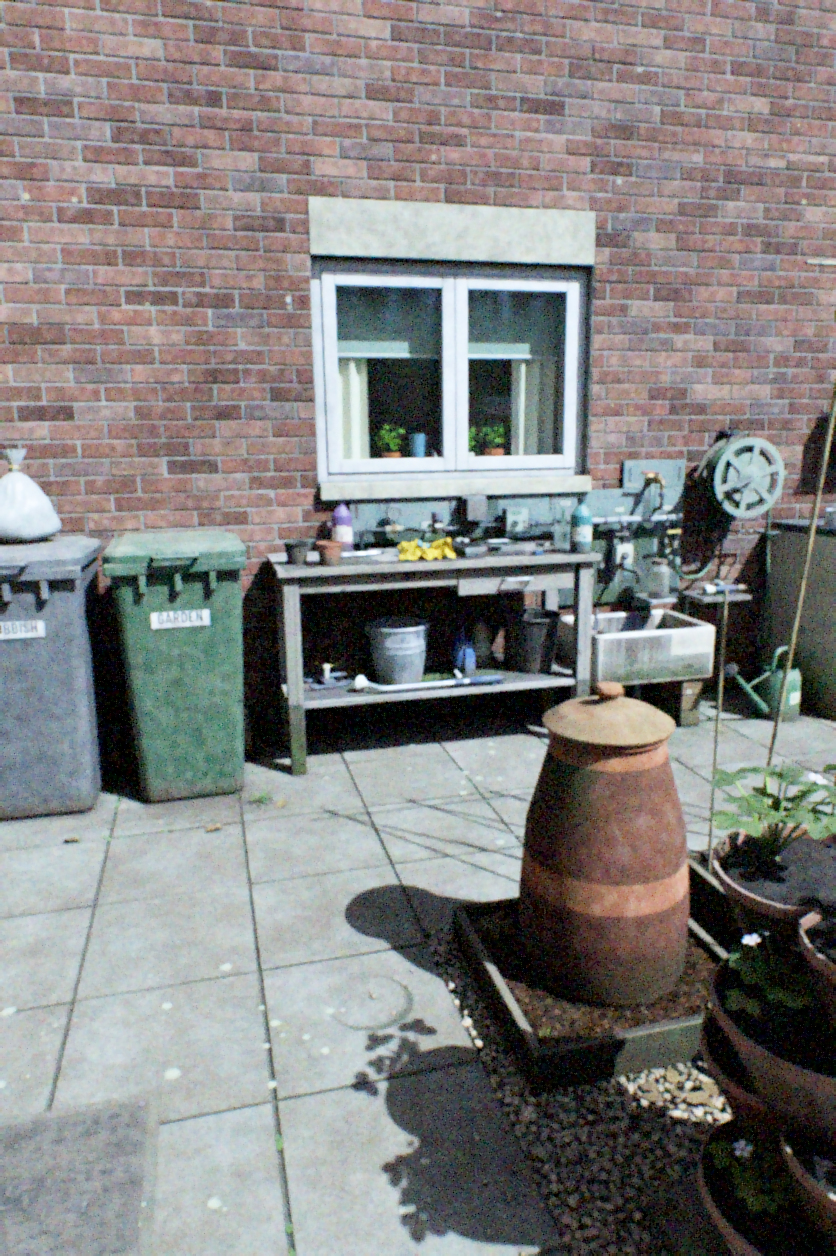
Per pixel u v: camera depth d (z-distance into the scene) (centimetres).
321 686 354.6
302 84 336.1
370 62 340.7
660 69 370.4
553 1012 184.7
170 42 321.7
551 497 396.9
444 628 399.8
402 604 391.7
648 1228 142.7
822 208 403.2
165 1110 169.5
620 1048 174.8
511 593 404.6
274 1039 189.2
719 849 129.2
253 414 357.6
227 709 312.7
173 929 233.1
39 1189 151.4
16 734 294.7
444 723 401.2
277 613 360.8
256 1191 150.7
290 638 327.8
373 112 344.7
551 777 188.3
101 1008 200.5
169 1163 156.9
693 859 238.4
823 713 401.3
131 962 218.6
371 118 345.0
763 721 396.3
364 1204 148.0
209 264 341.3
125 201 329.2
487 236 366.2
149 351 342.5
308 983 208.9
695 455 413.2
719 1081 124.7
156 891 253.6
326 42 335.1
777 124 388.5
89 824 299.5
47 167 320.3
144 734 306.5
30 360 332.3
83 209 326.2
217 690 309.8
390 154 349.6
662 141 376.9
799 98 388.6
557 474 403.7
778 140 390.3
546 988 193.4
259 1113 168.2
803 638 411.3
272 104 334.9
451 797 317.3
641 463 404.8
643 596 412.6
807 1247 114.7
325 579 327.4
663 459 409.4
